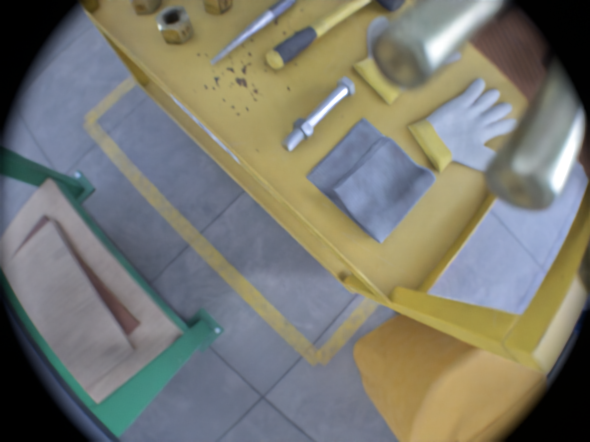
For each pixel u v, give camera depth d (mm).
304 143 438
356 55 471
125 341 603
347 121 449
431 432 428
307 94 452
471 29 115
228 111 437
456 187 445
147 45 447
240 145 430
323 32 453
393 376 593
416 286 415
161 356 490
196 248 835
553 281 177
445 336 587
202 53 451
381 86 456
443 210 437
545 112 111
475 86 469
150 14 458
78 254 647
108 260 651
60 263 617
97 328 601
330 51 468
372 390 688
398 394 545
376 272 414
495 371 452
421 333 647
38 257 612
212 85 443
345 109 452
